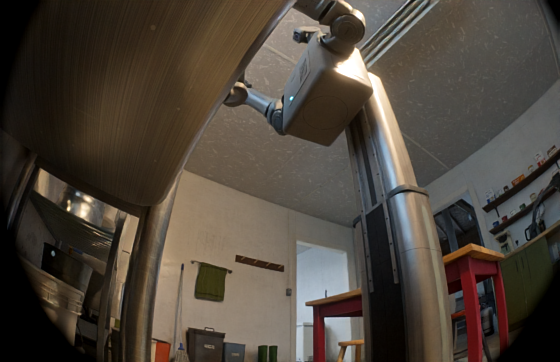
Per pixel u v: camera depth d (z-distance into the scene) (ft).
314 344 4.518
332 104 2.417
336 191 12.930
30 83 0.481
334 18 2.237
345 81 2.230
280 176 12.015
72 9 0.362
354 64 2.460
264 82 8.333
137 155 0.727
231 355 7.119
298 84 2.622
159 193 0.885
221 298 9.052
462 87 8.110
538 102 7.960
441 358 0.994
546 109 7.477
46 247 2.232
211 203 11.657
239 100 2.546
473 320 2.344
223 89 0.562
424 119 9.358
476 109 8.817
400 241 1.627
